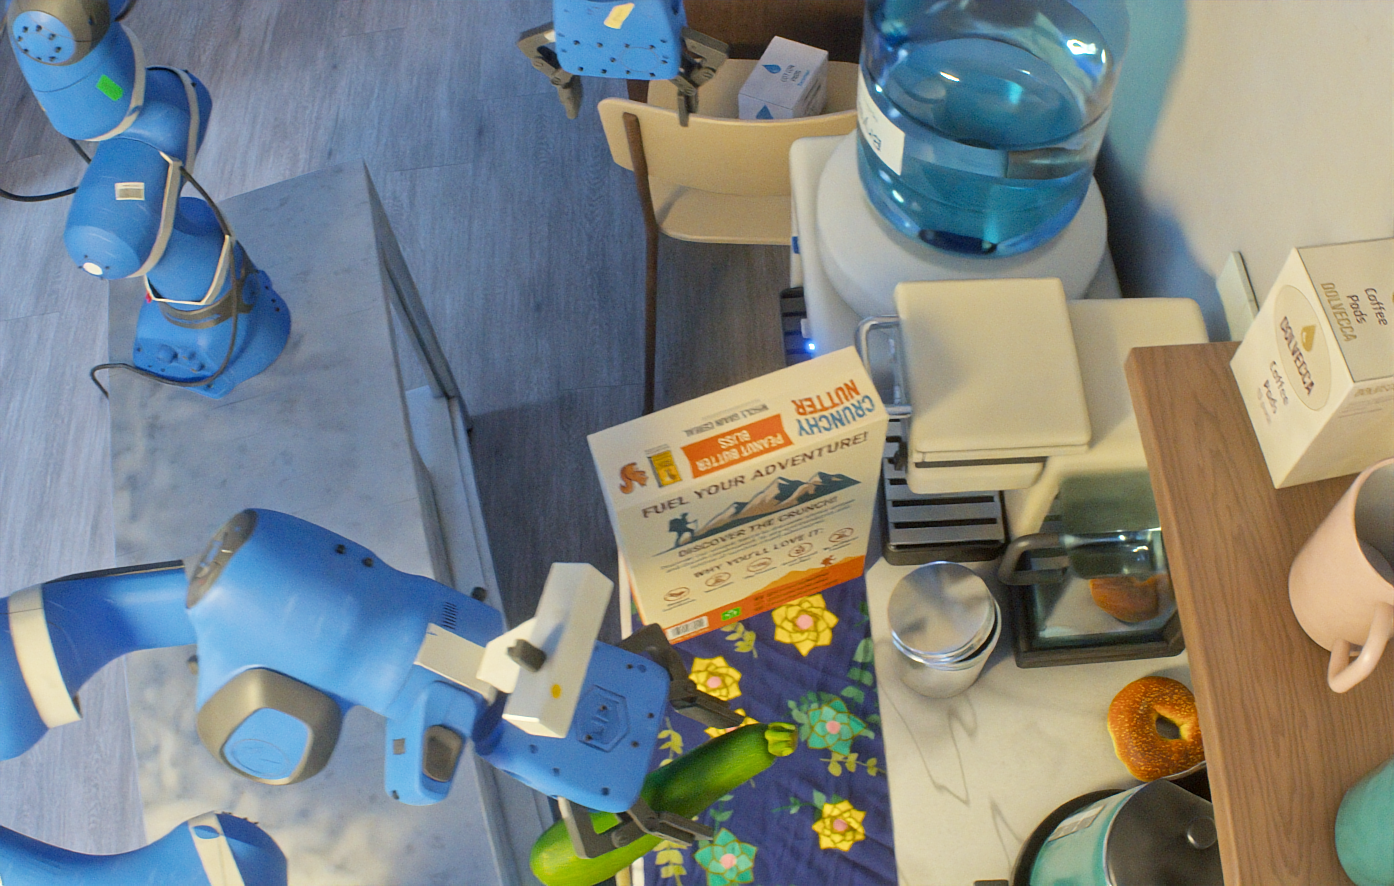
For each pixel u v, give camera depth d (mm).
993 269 1171
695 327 2351
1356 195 775
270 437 1438
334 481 1408
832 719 1091
